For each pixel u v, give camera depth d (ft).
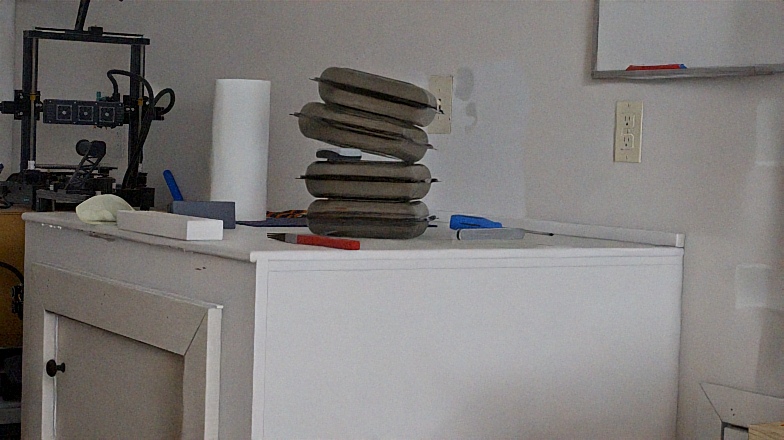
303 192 12.537
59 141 17.699
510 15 10.062
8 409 11.859
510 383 7.994
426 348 7.689
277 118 12.943
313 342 7.327
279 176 12.907
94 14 16.728
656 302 8.522
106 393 8.807
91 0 16.811
